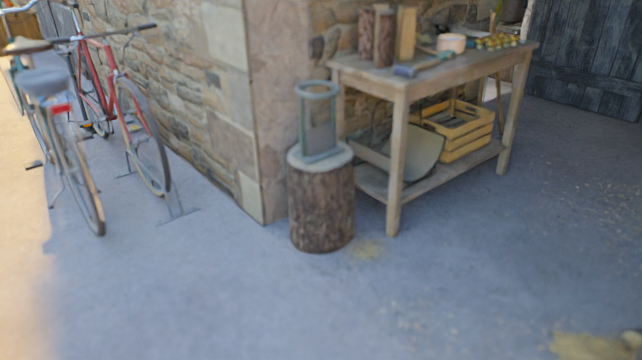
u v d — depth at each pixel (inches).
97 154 122.62
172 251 85.88
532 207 96.61
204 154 106.58
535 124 134.88
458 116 109.64
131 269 81.63
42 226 93.78
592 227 90.07
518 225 91.09
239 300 74.47
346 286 76.85
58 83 73.49
